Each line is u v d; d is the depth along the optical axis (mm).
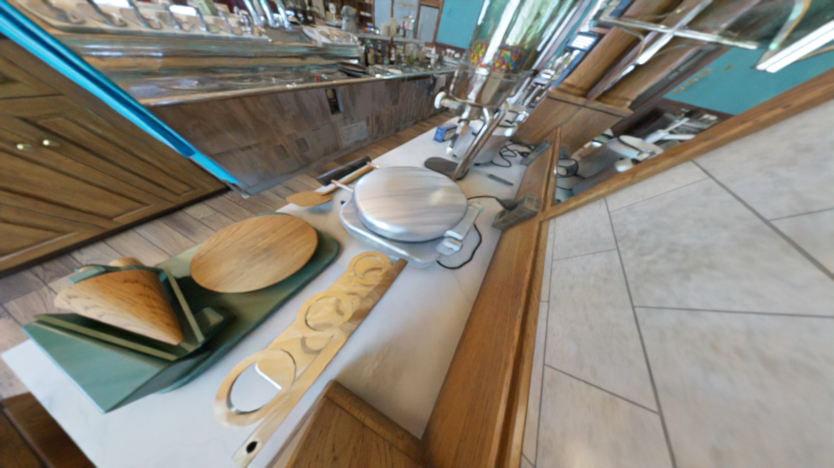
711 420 77
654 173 184
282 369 215
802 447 61
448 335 271
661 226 147
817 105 116
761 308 85
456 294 315
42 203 778
